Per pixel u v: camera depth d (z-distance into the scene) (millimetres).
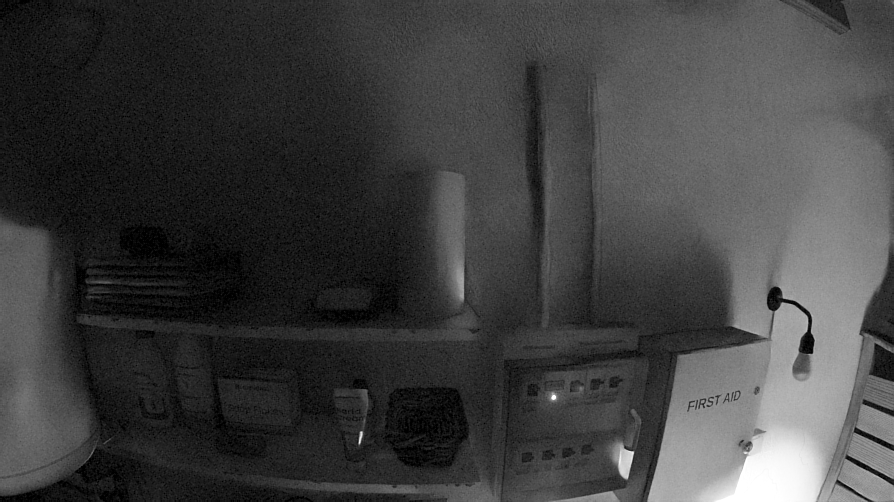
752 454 778
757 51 741
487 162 722
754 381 640
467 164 720
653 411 675
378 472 538
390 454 594
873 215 814
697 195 755
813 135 771
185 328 472
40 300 462
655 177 745
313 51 683
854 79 773
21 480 361
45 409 442
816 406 846
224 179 692
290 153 697
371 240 720
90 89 645
